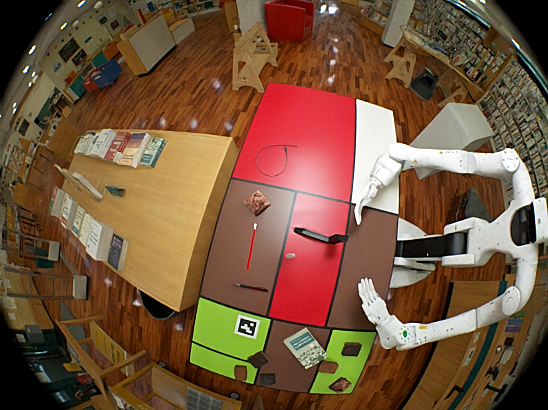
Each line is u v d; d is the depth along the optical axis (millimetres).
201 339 632
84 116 2363
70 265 1465
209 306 676
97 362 1048
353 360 585
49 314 1106
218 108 1966
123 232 784
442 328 386
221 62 2269
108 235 753
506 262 1227
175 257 749
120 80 2537
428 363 1029
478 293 845
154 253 754
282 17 1914
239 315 665
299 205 780
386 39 2307
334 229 749
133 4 2220
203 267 900
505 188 1492
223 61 2274
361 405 1015
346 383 536
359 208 654
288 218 767
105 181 879
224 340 633
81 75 2449
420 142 1434
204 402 936
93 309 1319
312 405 1032
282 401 1106
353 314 650
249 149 859
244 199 794
